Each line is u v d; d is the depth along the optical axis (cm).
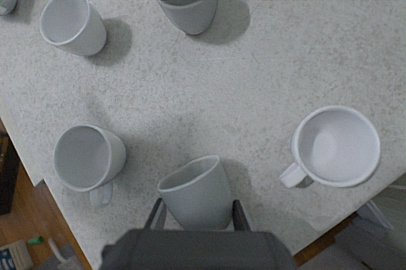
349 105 20.1
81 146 21.4
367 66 20.2
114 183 22.9
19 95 26.2
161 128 22.7
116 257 10.1
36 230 116.4
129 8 25.1
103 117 24.0
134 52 24.3
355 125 16.4
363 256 72.2
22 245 114.3
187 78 22.9
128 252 10.4
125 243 11.0
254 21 22.5
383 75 19.9
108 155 22.7
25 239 116.9
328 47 21.0
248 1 22.9
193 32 21.8
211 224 15.8
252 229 14.0
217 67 22.5
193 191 15.0
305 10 21.8
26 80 26.3
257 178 20.7
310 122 18.6
